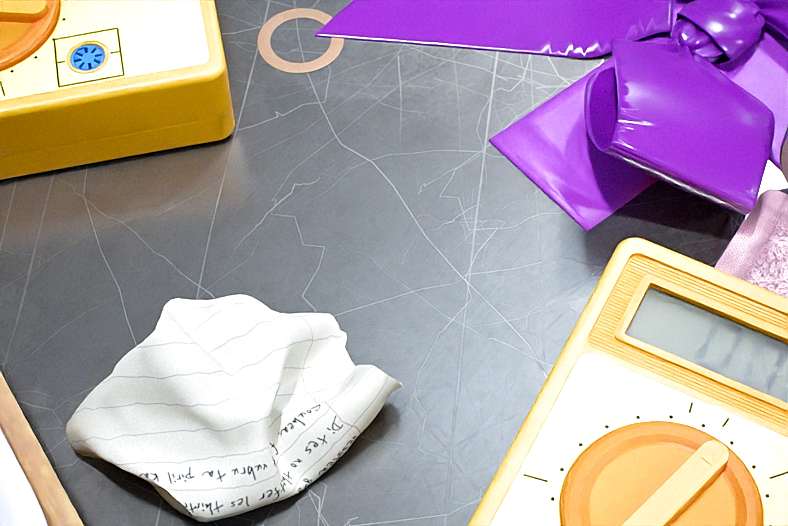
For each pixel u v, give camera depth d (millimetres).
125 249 416
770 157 430
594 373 357
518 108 440
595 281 409
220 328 370
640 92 406
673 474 337
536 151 431
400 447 384
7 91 410
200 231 419
